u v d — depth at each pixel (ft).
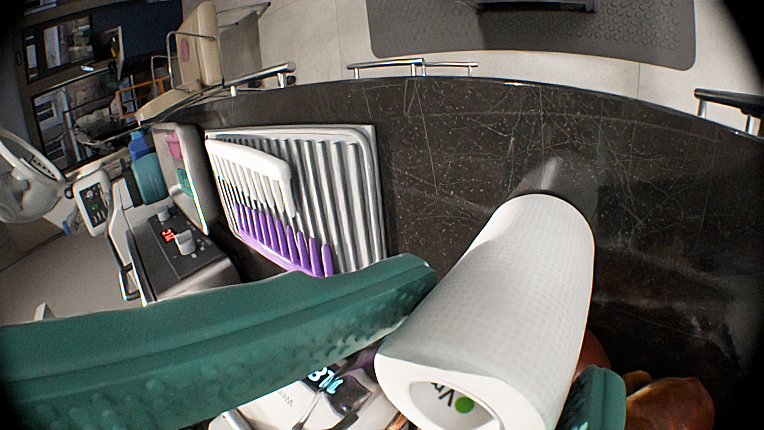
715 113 1.262
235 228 1.016
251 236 0.849
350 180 0.501
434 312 0.179
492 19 2.460
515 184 0.324
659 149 0.190
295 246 0.702
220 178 0.925
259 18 4.828
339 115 0.468
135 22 6.101
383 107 0.405
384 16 3.242
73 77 8.706
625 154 0.220
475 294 0.178
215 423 1.072
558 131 0.264
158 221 1.495
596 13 1.727
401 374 0.184
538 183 0.303
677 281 0.207
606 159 0.237
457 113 0.337
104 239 3.652
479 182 0.356
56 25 6.717
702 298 0.182
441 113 0.351
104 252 3.261
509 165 0.320
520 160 0.308
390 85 0.381
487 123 0.317
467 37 2.741
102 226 2.589
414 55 3.287
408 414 0.210
